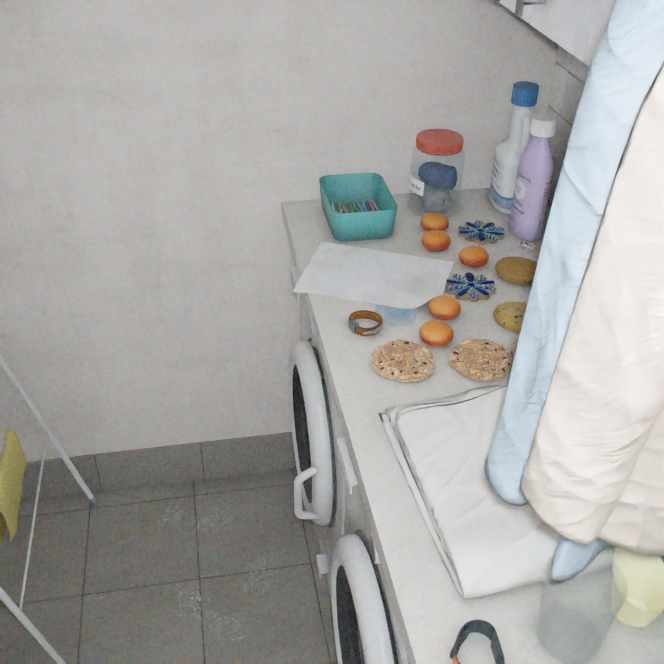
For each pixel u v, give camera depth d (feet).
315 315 5.103
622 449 2.025
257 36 5.627
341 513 5.662
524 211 5.817
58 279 6.450
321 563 6.790
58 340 6.784
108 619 6.698
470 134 6.360
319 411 5.771
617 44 1.891
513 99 5.894
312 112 6.021
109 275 6.512
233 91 5.821
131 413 7.383
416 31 5.807
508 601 3.391
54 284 6.470
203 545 7.336
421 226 6.090
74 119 5.733
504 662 3.068
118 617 6.715
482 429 4.126
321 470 5.772
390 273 5.526
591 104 2.005
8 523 5.837
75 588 6.941
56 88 5.586
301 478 5.750
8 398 7.038
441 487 3.846
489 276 5.516
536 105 6.317
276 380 7.465
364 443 4.159
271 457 7.996
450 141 5.954
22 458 6.457
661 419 2.126
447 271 5.557
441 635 3.255
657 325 1.802
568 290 2.198
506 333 4.971
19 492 6.282
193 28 5.519
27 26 5.322
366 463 4.041
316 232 5.991
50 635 6.569
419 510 3.794
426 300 5.249
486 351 4.718
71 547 7.298
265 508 7.706
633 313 1.826
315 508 5.998
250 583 7.008
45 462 7.505
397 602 3.396
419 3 5.695
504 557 3.425
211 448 7.780
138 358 7.039
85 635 6.574
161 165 6.049
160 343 6.989
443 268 5.590
